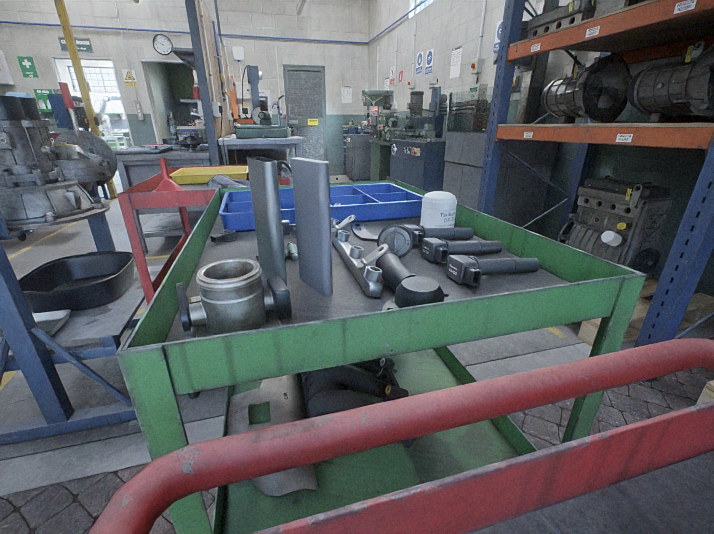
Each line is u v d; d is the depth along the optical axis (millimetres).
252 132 2749
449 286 438
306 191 388
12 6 5037
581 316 360
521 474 165
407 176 3758
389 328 298
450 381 751
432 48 4280
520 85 2767
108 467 1066
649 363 259
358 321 286
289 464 193
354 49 6451
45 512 943
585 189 1911
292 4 5932
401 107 5357
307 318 367
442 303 303
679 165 1897
